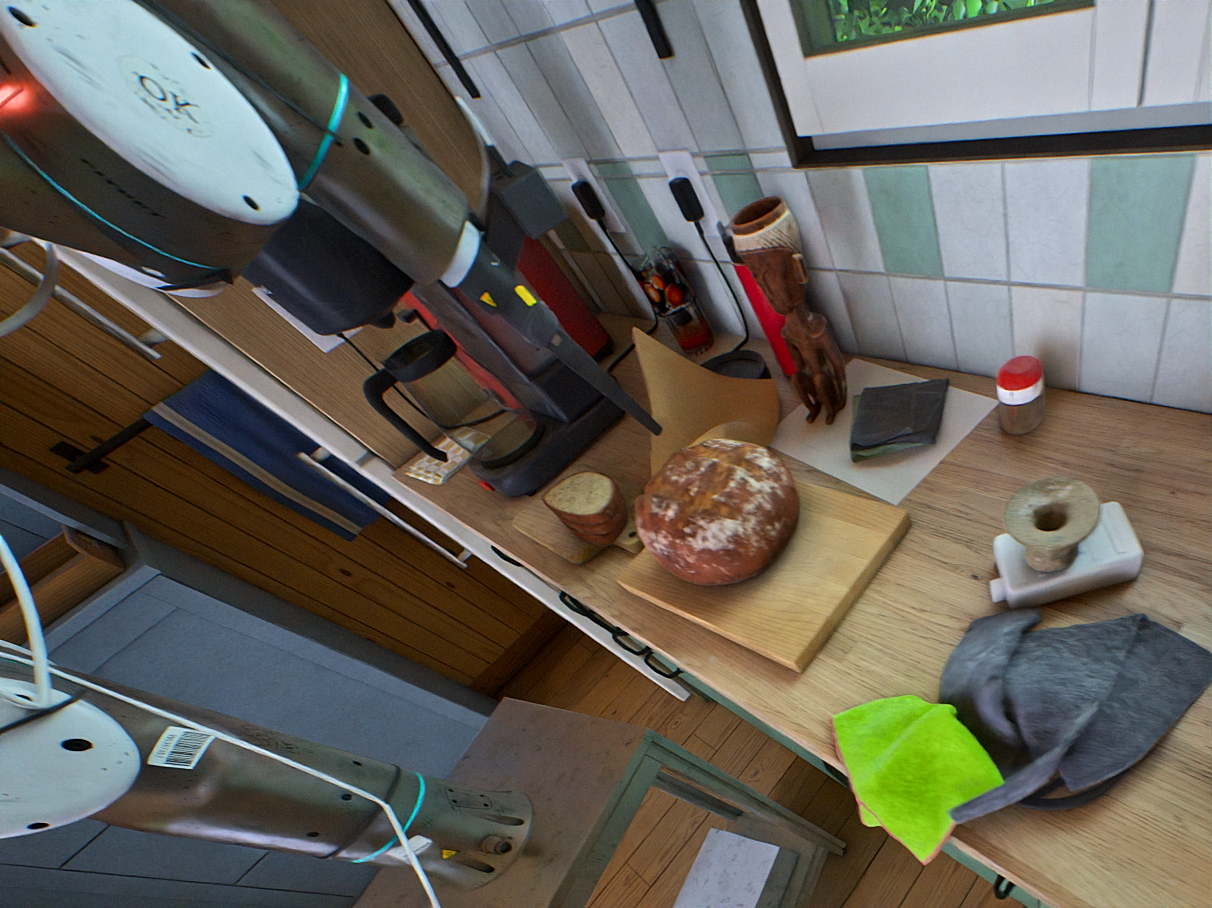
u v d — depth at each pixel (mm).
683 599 547
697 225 700
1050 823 375
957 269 564
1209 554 453
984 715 376
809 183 582
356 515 1442
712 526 471
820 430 674
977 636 434
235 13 306
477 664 1903
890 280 621
